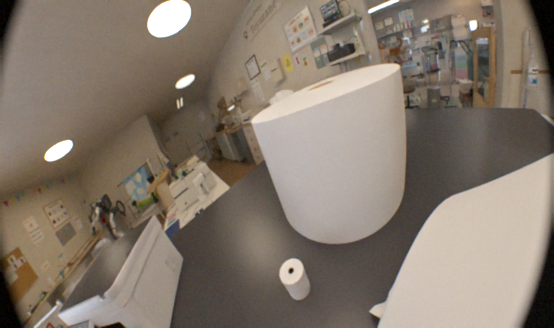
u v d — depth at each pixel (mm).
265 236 383
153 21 1012
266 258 322
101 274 176
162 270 293
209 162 6165
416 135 387
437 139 311
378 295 158
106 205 2139
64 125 894
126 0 637
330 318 168
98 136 2011
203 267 360
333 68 1445
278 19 1645
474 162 174
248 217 483
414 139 379
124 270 180
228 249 392
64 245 1037
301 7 1341
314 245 298
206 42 2309
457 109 335
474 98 654
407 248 182
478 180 145
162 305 231
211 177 1116
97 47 722
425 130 376
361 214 232
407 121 481
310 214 276
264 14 1743
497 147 133
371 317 140
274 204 483
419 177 269
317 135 204
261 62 2300
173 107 4855
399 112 191
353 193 220
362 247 238
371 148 192
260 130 279
